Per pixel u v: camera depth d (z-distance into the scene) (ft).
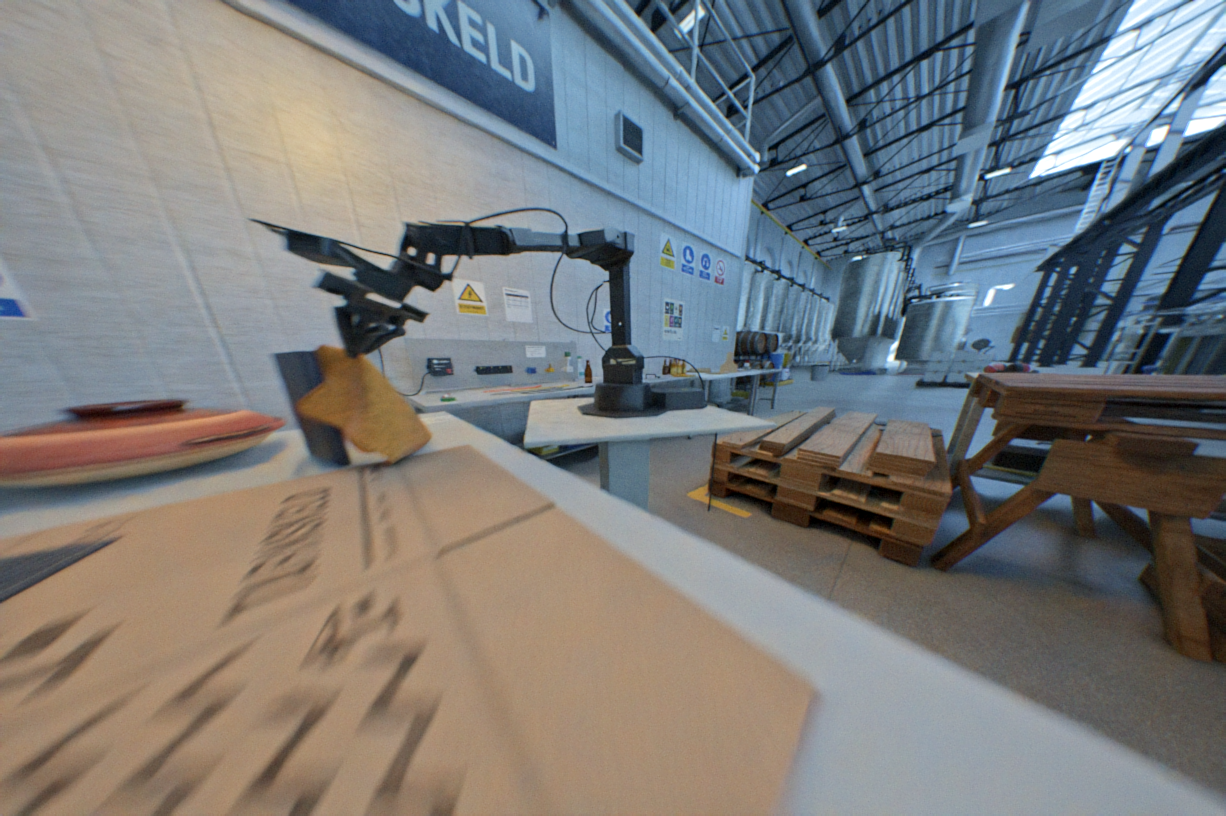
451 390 5.688
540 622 0.455
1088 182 50.261
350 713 0.341
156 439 1.061
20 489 1.054
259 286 4.148
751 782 0.279
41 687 0.377
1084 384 2.670
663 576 0.565
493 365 5.771
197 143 3.590
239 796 0.277
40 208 3.064
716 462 4.912
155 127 3.389
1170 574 2.280
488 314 6.339
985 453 4.252
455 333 5.980
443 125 5.145
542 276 6.992
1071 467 2.470
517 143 5.892
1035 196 49.637
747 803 0.266
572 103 6.597
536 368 6.430
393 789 0.280
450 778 0.286
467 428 1.865
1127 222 33.260
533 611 0.475
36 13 2.863
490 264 6.151
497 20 5.314
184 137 3.524
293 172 4.137
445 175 5.315
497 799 0.272
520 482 0.980
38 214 3.063
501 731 0.322
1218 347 16.942
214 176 3.718
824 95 26.301
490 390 5.407
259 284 4.144
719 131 9.547
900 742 0.317
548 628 0.444
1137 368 22.136
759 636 0.440
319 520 0.768
